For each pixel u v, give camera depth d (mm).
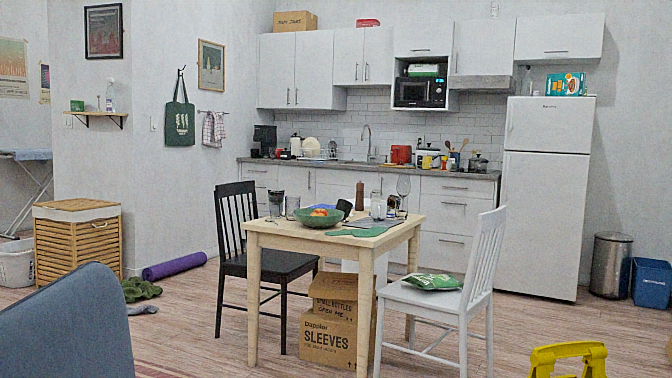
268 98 4843
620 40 3794
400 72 4349
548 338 2965
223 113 4390
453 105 4217
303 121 5065
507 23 3826
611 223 3946
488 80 3824
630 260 3722
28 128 5295
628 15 3756
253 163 4671
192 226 4245
